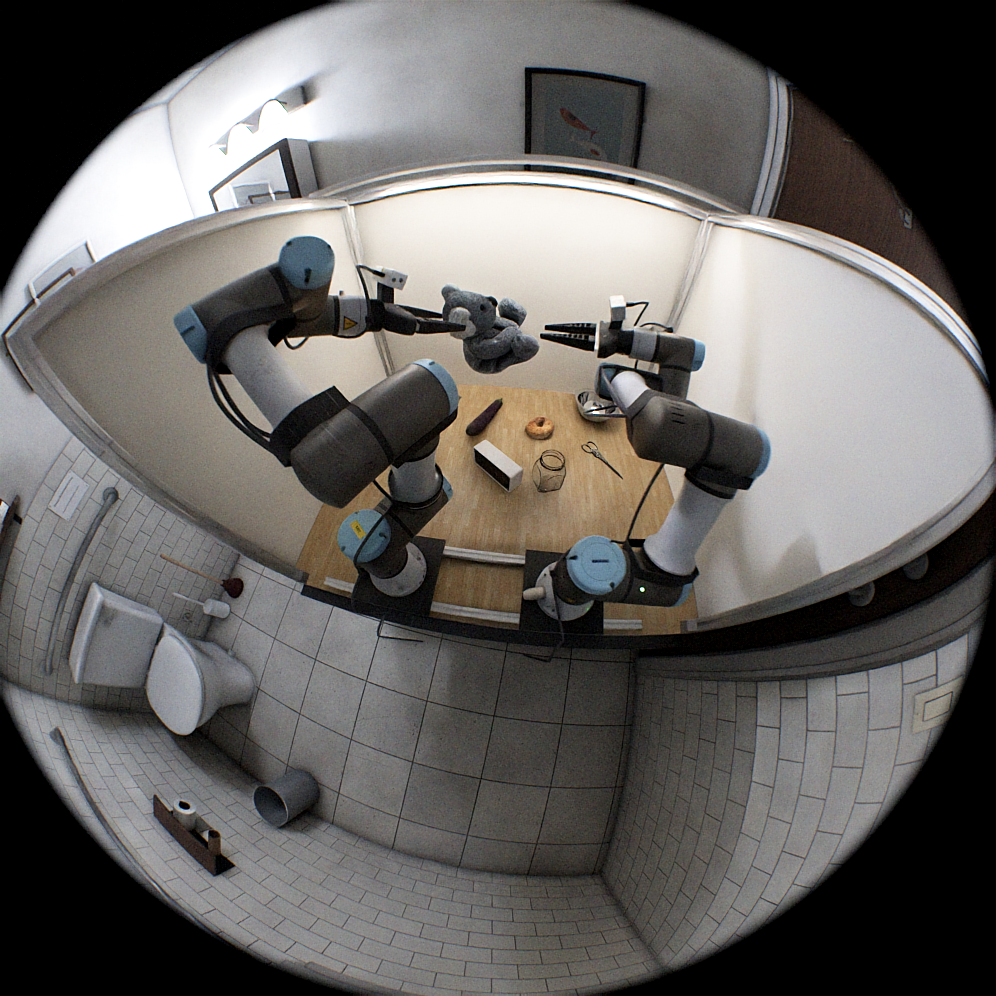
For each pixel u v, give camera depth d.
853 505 0.154
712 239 0.349
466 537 0.621
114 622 0.410
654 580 0.319
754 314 0.306
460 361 0.898
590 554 0.347
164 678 0.492
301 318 0.241
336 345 0.625
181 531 0.902
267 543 0.486
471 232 0.515
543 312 0.696
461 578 0.564
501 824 0.593
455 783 0.713
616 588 0.337
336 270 0.522
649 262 0.486
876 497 0.117
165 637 0.595
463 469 0.738
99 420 0.129
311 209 0.337
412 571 0.494
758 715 0.308
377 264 0.602
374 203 0.440
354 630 1.102
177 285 0.178
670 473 0.684
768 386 0.311
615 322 0.366
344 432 0.191
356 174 0.478
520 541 0.610
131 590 0.590
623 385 0.346
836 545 0.177
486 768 0.752
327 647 1.046
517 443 0.790
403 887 0.301
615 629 0.480
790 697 0.250
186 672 0.534
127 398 0.164
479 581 0.559
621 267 0.523
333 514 0.667
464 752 0.796
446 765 0.761
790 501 0.273
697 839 0.213
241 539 0.390
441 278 0.640
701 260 0.411
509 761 0.767
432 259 0.590
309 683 0.937
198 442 0.301
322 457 0.180
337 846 0.419
